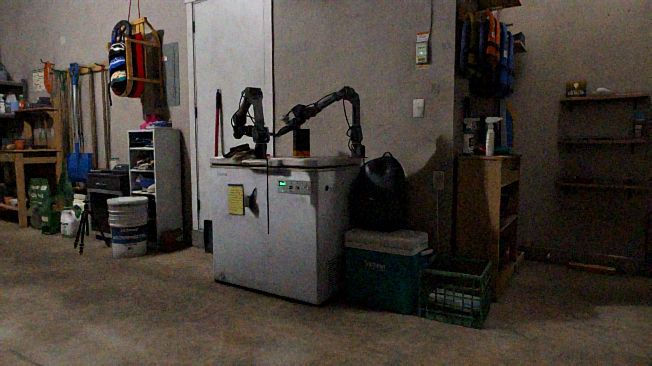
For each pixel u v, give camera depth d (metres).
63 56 4.996
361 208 2.538
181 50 3.833
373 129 2.833
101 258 3.512
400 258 2.335
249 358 1.866
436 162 2.613
